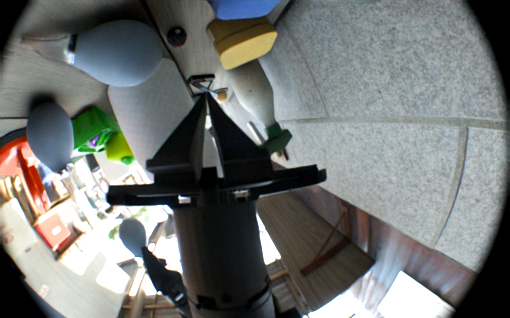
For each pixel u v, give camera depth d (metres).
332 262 0.286
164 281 0.175
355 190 0.242
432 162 0.084
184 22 0.123
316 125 0.278
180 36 0.123
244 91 0.272
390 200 0.160
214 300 0.058
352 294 0.449
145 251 0.192
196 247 0.062
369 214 0.222
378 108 0.135
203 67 0.280
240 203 0.078
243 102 0.283
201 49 0.204
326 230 0.393
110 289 0.944
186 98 0.193
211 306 0.052
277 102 0.384
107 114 0.196
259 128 0.673
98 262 1.080
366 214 0.228
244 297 0.054
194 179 0.089
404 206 0.134
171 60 0.187
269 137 0.312
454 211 0.055
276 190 0.107
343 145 0.229
